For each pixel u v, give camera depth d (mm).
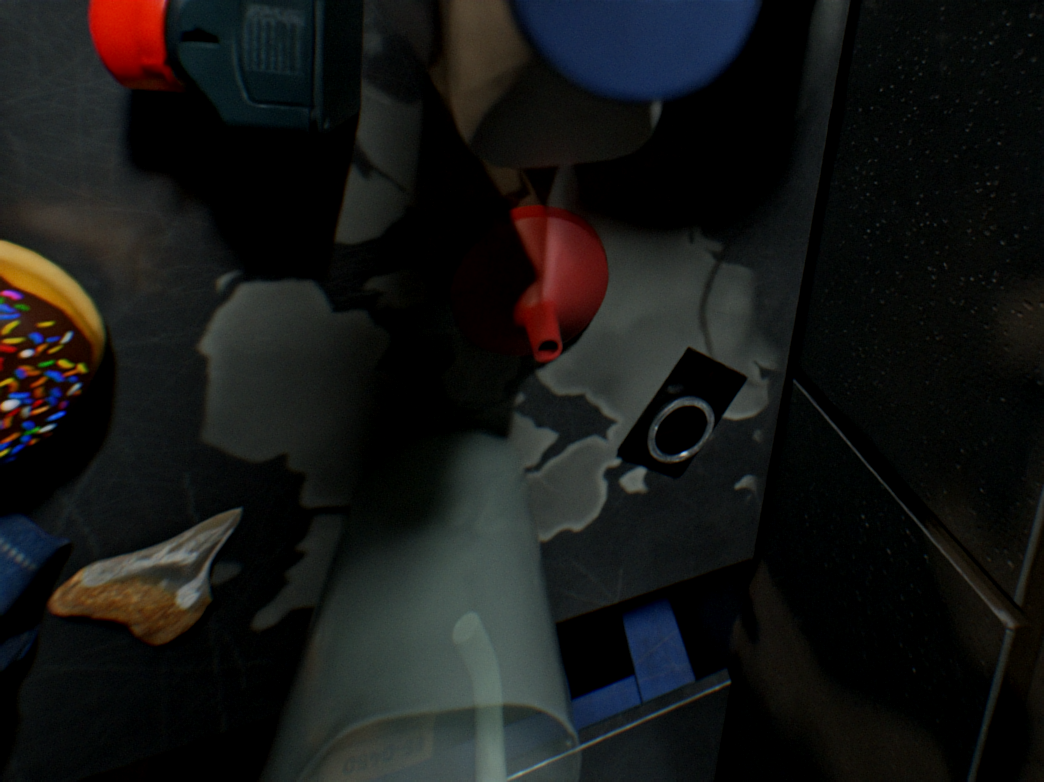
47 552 237
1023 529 243
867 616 327
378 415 298
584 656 906
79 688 264
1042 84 250
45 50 218
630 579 393
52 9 216
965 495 271
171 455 261
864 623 329
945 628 277
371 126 270
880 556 320
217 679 289
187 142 242
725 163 359
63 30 219
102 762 274
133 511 259
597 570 379
